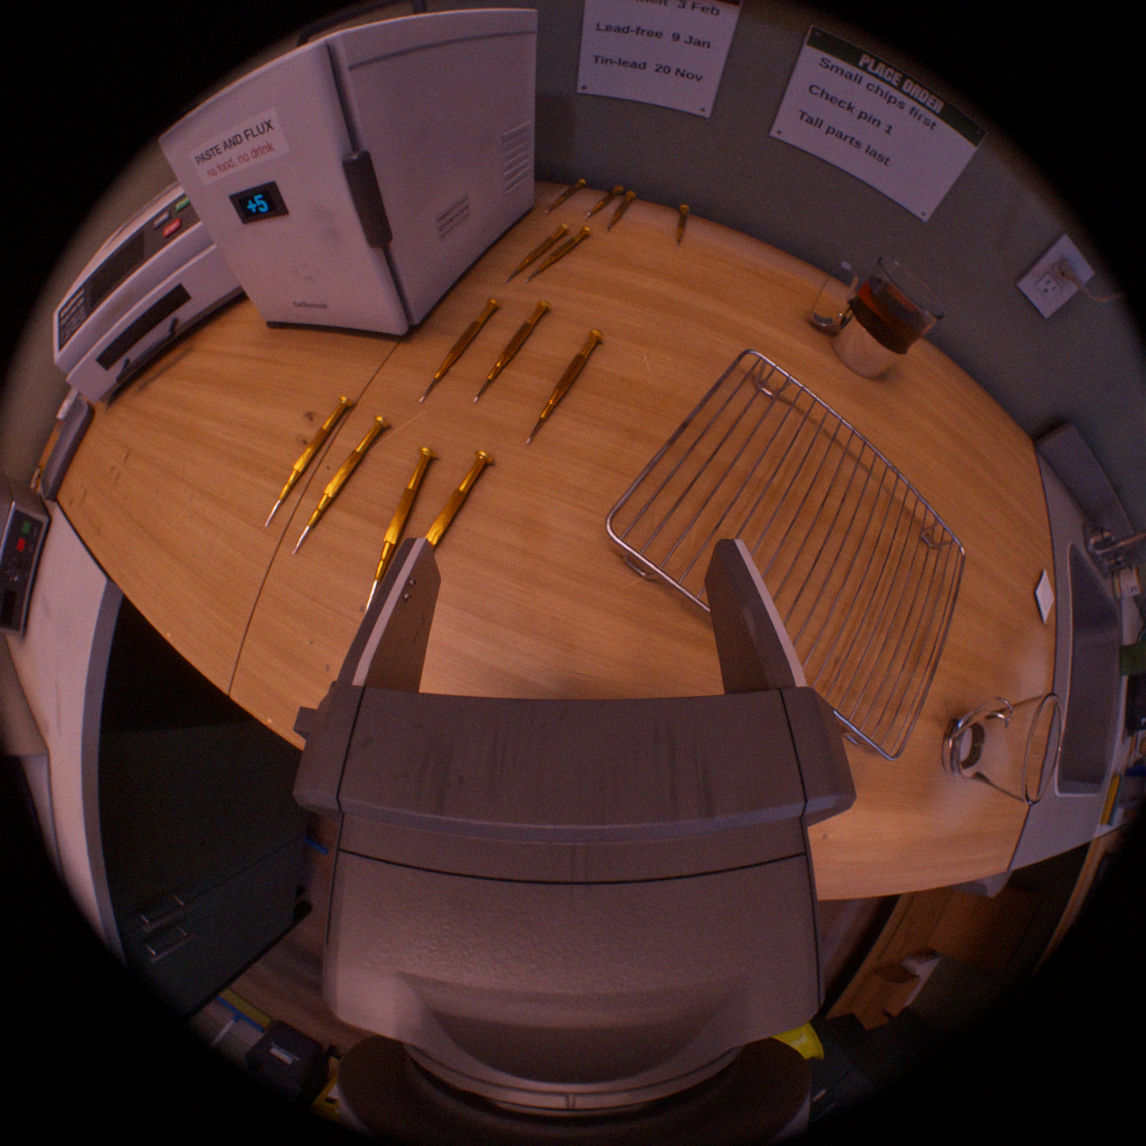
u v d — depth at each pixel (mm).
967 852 196
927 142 123
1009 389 319
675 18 106
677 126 246
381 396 257
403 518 230
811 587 245
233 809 470
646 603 235
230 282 244
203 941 287
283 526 229
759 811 52
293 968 705
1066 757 332
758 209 319
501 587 231
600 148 301
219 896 381
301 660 210
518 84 159
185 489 229
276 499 233
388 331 254
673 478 255
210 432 242
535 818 52
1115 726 236
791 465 266
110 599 209
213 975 268
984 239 177
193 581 213
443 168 176
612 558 239
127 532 213
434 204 196
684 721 64
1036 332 216
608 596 234
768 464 264
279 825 635
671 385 274
